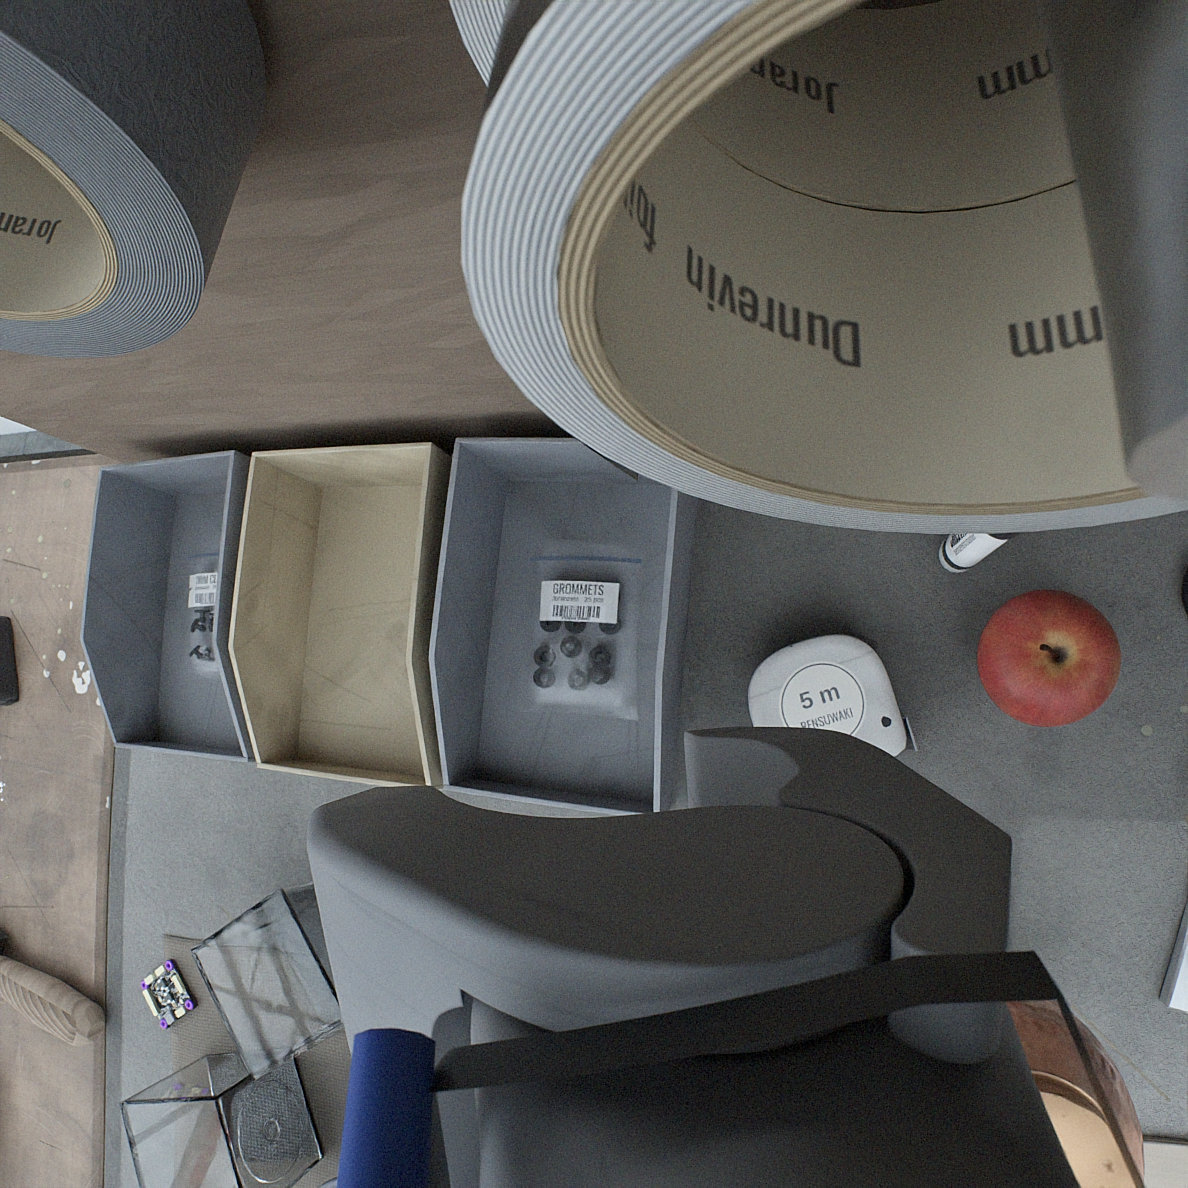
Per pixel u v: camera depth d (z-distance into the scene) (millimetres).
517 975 78
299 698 467
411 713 449
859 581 398
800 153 110
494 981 81
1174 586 354
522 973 78
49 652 540
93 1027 467
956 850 85
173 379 354
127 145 106
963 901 74
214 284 260
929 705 381
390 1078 66
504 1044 73
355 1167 60
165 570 507
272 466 432
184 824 487
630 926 78
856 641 361
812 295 104
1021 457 94
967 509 97
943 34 114
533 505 446
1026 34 105
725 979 69
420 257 242
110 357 326
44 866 518
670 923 78
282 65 155
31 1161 492
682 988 70
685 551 390
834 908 77
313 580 477
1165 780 344
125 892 494
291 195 207
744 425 95
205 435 444
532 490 447
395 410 392
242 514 429
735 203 102
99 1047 486
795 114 112
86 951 498
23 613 553
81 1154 481
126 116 104
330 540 478
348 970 111
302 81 161
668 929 77
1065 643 314
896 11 119
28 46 89
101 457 549
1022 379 96
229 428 430
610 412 82
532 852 100
